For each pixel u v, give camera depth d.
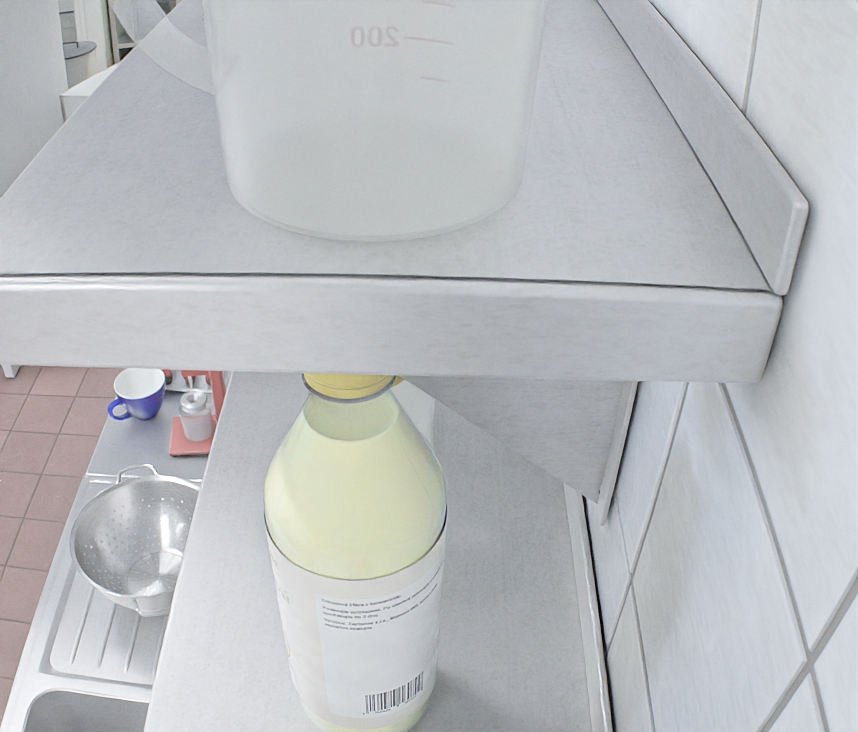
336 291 0.232
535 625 0.499
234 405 0.648
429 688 0.430
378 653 0.375
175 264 0.237
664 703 0.333
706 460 0.308
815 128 0.210
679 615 0.327
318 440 0.326
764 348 0.240
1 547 2.466
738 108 0.271
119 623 1.253
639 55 0.378
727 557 0.277
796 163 0.225
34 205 0.267
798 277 0.227
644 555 0.389
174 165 0.287
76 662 1.189
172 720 0.440
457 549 0.545
